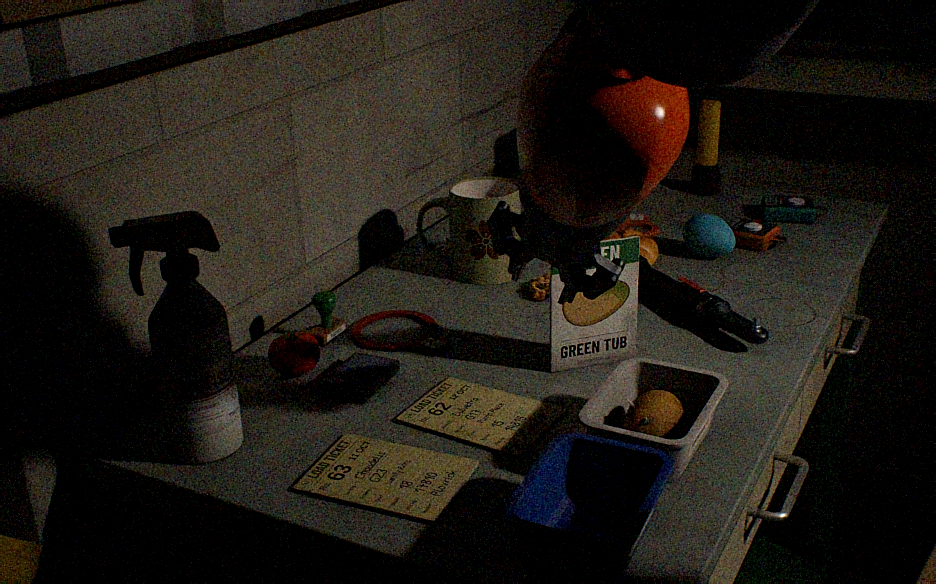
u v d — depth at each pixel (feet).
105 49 3.697
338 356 4.115
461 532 3.051
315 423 3.652
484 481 3.285
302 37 4.345
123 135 3.572
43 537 3.544
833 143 6.297
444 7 5.320
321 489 3.256
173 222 3.197
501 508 3.151
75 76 3.597
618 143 2.408
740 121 6.521
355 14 4.678
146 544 3.621
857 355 6.700
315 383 3.919
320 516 3.151
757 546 6.409
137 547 3.652
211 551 4.358
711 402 3.313
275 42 4.198
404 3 4.987
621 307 3.899
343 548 3.054
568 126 2.418
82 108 3.400
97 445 3.576
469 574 2.877
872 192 6.291
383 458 3.404
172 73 3.727
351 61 4.680
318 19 4.548
